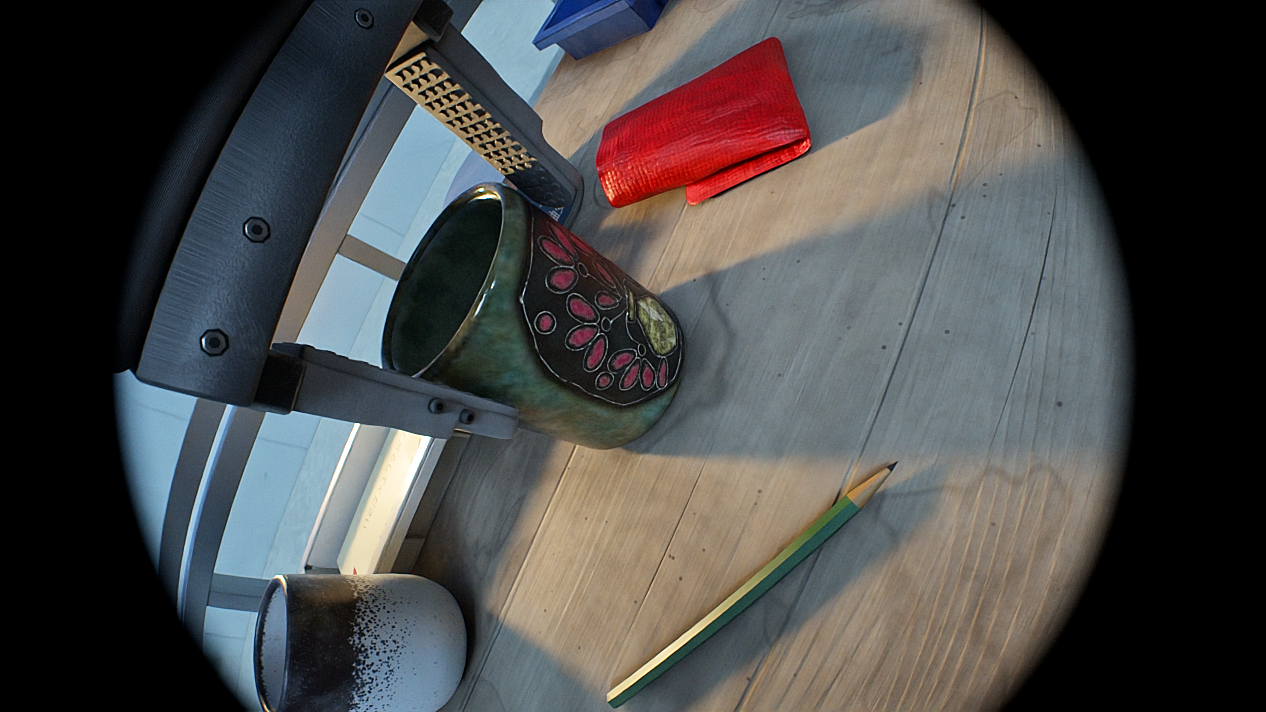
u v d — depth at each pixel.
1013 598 0.110
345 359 0.098
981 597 0.116
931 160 0.169
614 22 0.363
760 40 0.263
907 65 0.189
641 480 0.210
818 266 0.188
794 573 0.154
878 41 0.204
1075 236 0.126
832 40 0.224
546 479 0.252
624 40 0.384
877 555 0.139
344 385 0.097
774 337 0.191
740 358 0.198
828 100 0.213
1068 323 0.122
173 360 0.060
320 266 0.592
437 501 0.314
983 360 0.137
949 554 0.126
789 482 0.166
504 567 0.250
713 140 0.219
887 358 0.158
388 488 0.350
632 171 0.240
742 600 0.155
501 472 0.282
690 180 0.237
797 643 0.144
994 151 0.152
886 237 0.172
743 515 0.173
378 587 0.221
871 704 0.123
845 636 0.136
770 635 0.151
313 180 0.076
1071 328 0.121
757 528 0.168
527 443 0.274
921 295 0.157
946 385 0.142
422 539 0.306
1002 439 0.126
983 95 0.161
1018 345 0.131
